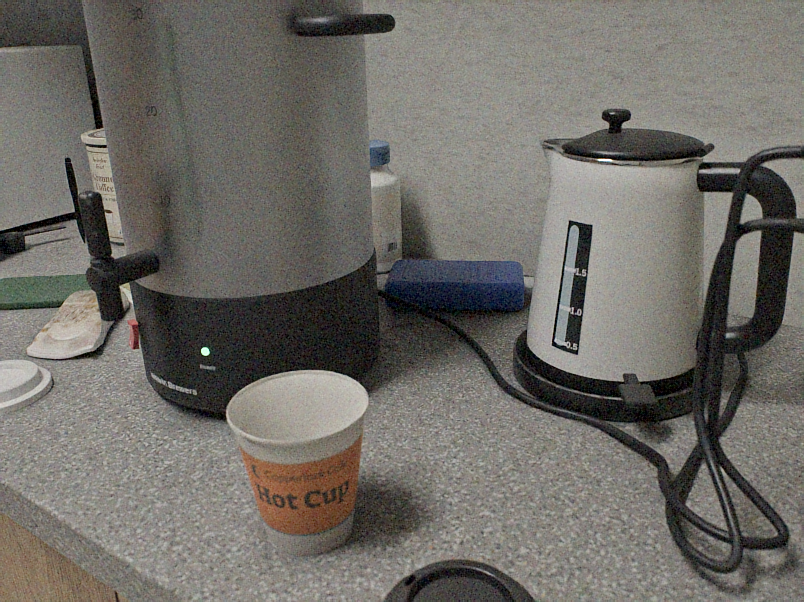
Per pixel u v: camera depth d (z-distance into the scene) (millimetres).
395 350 737
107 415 631
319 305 594
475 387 659
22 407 647
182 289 572
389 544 468
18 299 880
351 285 616
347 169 585
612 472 533
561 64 820
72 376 703
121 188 575
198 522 493
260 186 540
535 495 510
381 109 984
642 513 488
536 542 465
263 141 529
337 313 609
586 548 458
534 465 544
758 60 704
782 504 492
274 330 582
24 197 1186
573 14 794
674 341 589
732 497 501
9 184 1162
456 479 531
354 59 570
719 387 438
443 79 914
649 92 774
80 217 1106
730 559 409
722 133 746
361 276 627
